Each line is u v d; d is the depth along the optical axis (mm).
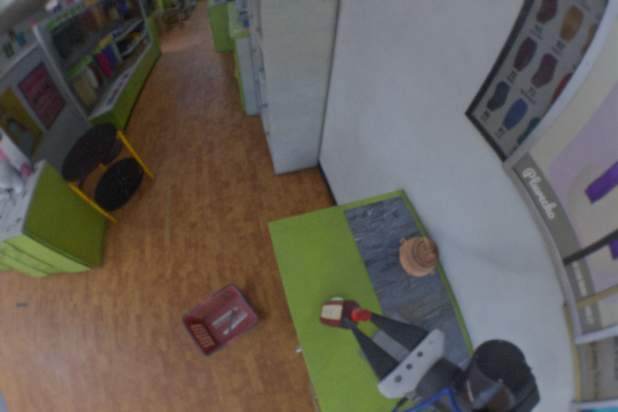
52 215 931
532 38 202
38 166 851
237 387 1067
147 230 1613
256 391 1063
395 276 652
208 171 1953
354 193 1343
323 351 533
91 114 1864
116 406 785
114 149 1980
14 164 718
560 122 212
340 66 1078
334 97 1276
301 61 1105
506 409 69
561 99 192
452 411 120
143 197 1778
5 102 577
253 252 1581
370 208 781
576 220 205
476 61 368
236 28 1698
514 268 376
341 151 1392
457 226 579
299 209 1783
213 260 1530
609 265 117
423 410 408
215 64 3126
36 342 800
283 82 1197
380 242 713
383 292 625
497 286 431
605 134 119
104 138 1282
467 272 550
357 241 714
